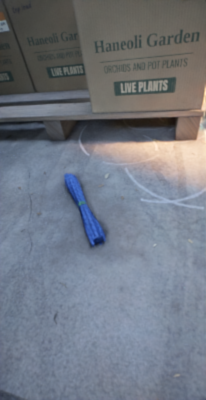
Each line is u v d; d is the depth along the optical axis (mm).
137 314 419
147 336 392
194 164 703
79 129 989
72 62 928
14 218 651
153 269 478
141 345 384
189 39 580
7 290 493
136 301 436
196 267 467
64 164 811
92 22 599
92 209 630
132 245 527
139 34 596
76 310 441
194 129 765
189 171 684
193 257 484
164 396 334
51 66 960
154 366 361
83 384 358
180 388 337
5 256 559
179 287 443
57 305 453
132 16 570
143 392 340
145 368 361
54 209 653
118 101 752
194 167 693
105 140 889
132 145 834
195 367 352
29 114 895
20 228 619
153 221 568
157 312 417
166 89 687
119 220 587
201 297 424
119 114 784
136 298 440
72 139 934
